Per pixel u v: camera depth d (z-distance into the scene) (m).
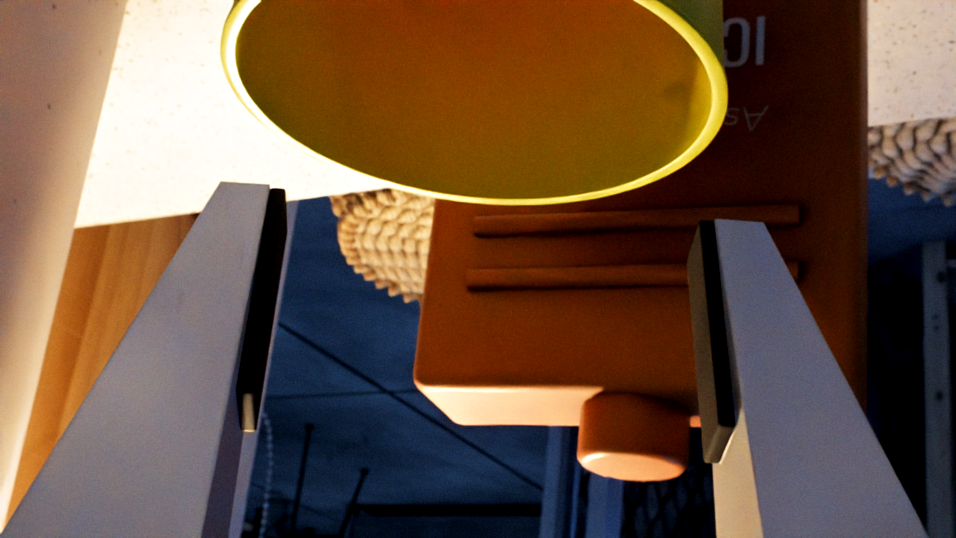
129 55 0.469
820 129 0.267
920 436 2.955
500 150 0.254
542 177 0.250
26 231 0.347
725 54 0.279
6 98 0.341
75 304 0.719
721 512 0.162
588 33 0.257
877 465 0.151
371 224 0.647
